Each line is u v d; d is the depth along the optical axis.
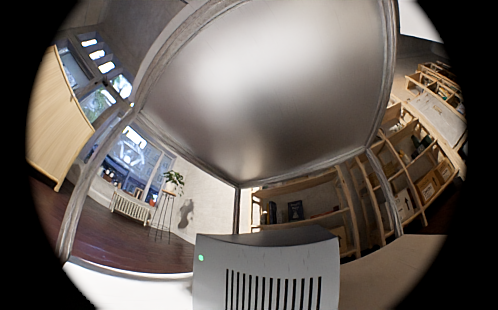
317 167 0.526
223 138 0.399
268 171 0.585
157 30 1.077
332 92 0.235
